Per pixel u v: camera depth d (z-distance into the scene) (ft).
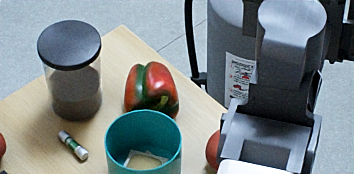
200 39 8.279
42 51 4.302
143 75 4.471
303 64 2.664
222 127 2.763
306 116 2.773
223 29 5.747
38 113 4.606
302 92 2.708
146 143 4.447
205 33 8.324
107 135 4.222
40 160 4.427
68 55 4.283
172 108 4.447
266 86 2.726
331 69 8.039
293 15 2.699
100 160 4.423
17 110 4.620
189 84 4.711
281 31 2.660
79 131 4.533
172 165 4.142
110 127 4.235
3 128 4.550
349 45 3.174
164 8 8.527
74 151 4.426
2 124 4.566
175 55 8.163
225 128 2.760
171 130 4.298
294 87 2.703
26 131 4.537
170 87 4.403
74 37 4.353
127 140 4.398
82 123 4.563
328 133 7.606
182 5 8.548
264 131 2.705
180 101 4.643
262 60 2.659
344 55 3.223
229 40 5.771
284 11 2.710
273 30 2.663
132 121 4.325
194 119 4.570
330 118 7.703
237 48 5.778
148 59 4.821
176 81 4.725
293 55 2.624
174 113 4.460
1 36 8.333
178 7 8.533
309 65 2.734
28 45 8.260
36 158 4.435
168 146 4.400
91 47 4.313
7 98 4.669
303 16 2.696
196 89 4.690
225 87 6.097
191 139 4.494
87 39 4.345
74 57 4.275
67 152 4.455
